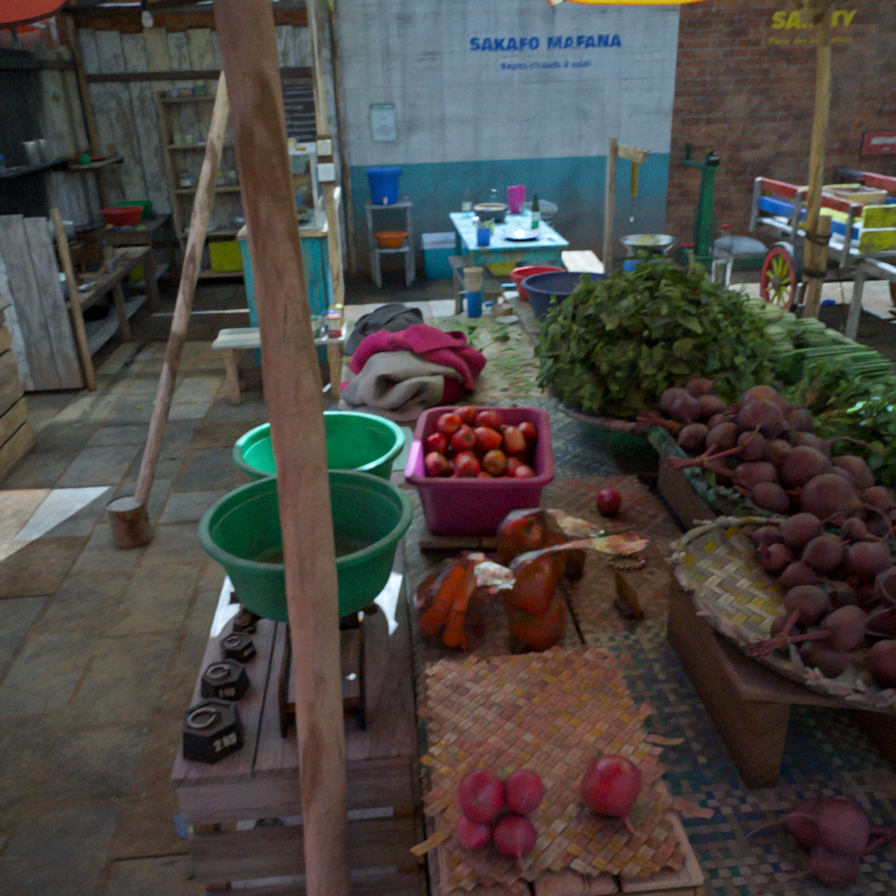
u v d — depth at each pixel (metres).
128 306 6.570
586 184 7.830
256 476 1.476
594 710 1.166
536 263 7.631
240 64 0.860
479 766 1.078
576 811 1.008
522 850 0.924
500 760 1.088
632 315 1.947
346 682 1.442
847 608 1.175
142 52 7.045
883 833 1.017
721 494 1.507
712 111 7.672
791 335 3.090
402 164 7.617
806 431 1.781
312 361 0.986
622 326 1.996
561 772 1.066
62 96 6.696
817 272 3.246
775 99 7.679
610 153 3.594
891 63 7.643
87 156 6.562
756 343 2.081
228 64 0.866
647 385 1.950
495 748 1.106
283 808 1.304
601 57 7.410
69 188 6.718
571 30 7.303
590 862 0.941
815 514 1.454
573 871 0.937
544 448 1.701
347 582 1.194
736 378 1.986
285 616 1.212
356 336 3.117
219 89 3.078
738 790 1.124
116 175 7.407
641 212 7.977
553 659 1.271
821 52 3.056
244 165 0.901
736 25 7.403
